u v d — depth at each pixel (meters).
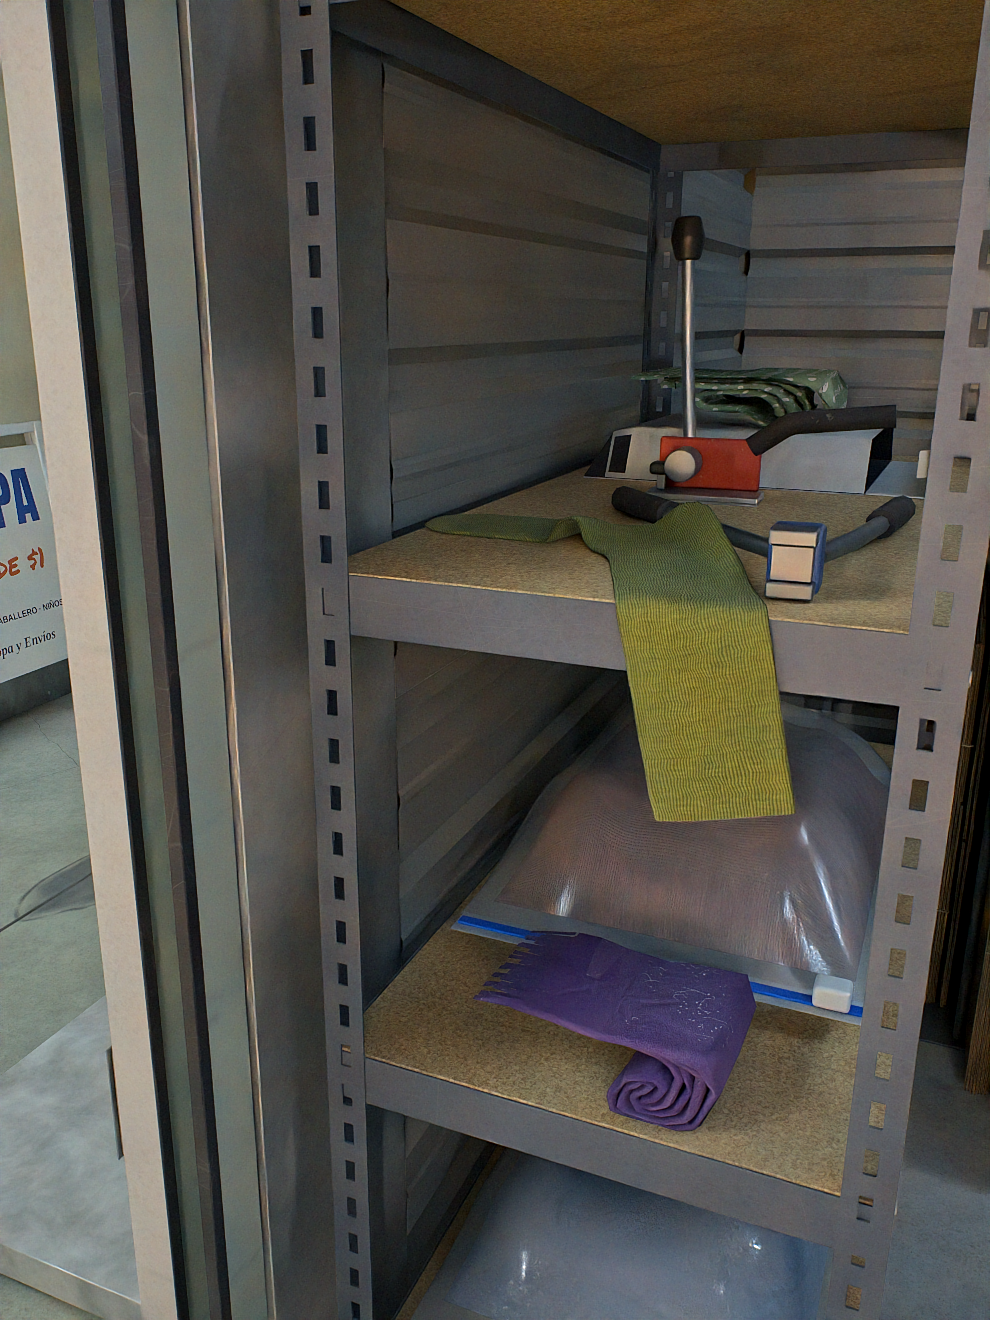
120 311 0.699
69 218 0.643
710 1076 0.791
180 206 0.668
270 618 0.802
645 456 1.215
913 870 0.671
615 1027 0.827
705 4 0.796
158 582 0.690
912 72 1.017
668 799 0.716
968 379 0.588
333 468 0.757
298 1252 0.959
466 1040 0.916
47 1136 1.418
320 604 0.792
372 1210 1.092
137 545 0.740
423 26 0.844
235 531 0.750
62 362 0.675
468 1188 1.345
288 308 0.776
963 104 1.170
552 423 1.289
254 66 0.709
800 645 0.664
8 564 2.874
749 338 2.272
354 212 0.840
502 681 1.241
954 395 0.593
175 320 0.676
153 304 0.657
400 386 0.980
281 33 0.688
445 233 0.983
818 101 1.157
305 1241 0.969
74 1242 1.256
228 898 0.804
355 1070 0.901
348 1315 0.984
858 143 1.367
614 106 1.189
